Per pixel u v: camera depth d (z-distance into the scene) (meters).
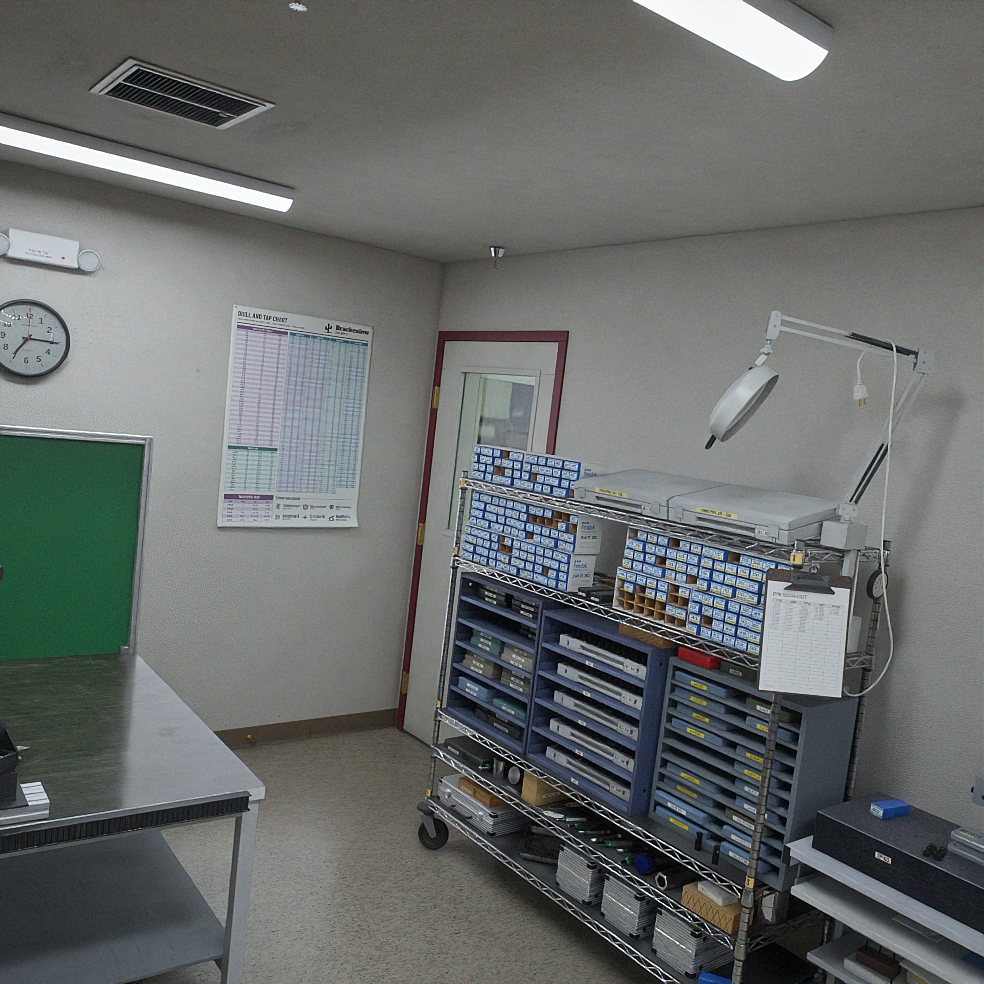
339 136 2.686
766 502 2.635
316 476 4.541
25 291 3.651
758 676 2.340
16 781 2.098
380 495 4.785
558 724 3.171
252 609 4.437
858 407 2.932
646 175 2.725
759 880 2.524
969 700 2.628
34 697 2.881
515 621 3.656
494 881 3.496
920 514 2.760
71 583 3.305
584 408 3.939
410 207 3.548
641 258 3.705
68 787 2.295
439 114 2.378
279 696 4.592
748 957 2.799
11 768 2.103
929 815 2.418
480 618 3.638
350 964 2.883
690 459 3.468
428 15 1.782
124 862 2.890
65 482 3.245
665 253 3.604
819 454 3.036
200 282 4.065
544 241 3.920
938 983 2.232
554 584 3.136
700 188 2.800
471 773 3.448
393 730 4.976
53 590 3.272
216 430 4.203
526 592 3.328
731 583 2.574
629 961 3.073
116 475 3.344
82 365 3.817
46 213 3.657
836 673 2.351
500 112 2.307
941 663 2.695
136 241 3.878
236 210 4.019
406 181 3.138
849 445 2.952
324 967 2.853
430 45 1.929
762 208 2.953
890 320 2.857
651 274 3.659
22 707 2.787
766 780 2.429
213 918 2.644
